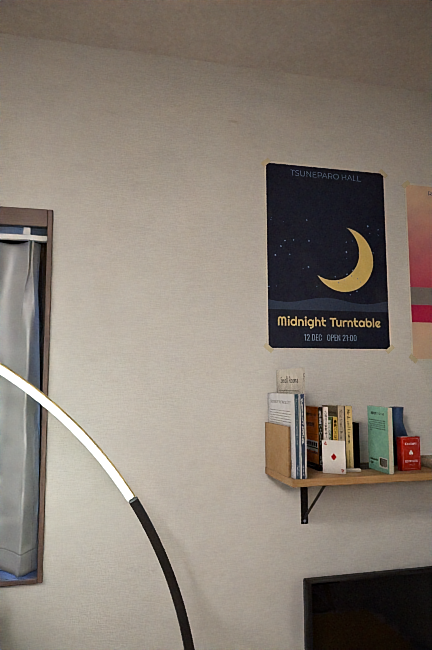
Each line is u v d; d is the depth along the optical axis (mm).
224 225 1635
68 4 1423
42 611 1404
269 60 1674
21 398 1432
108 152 1574
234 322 1610
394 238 1770
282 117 1719
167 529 1501
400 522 1668
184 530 1511
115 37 1559
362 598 1418
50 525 1430
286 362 1635
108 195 1560
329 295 1691
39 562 1405
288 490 1595
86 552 1444
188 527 1515
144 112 1613
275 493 1584
